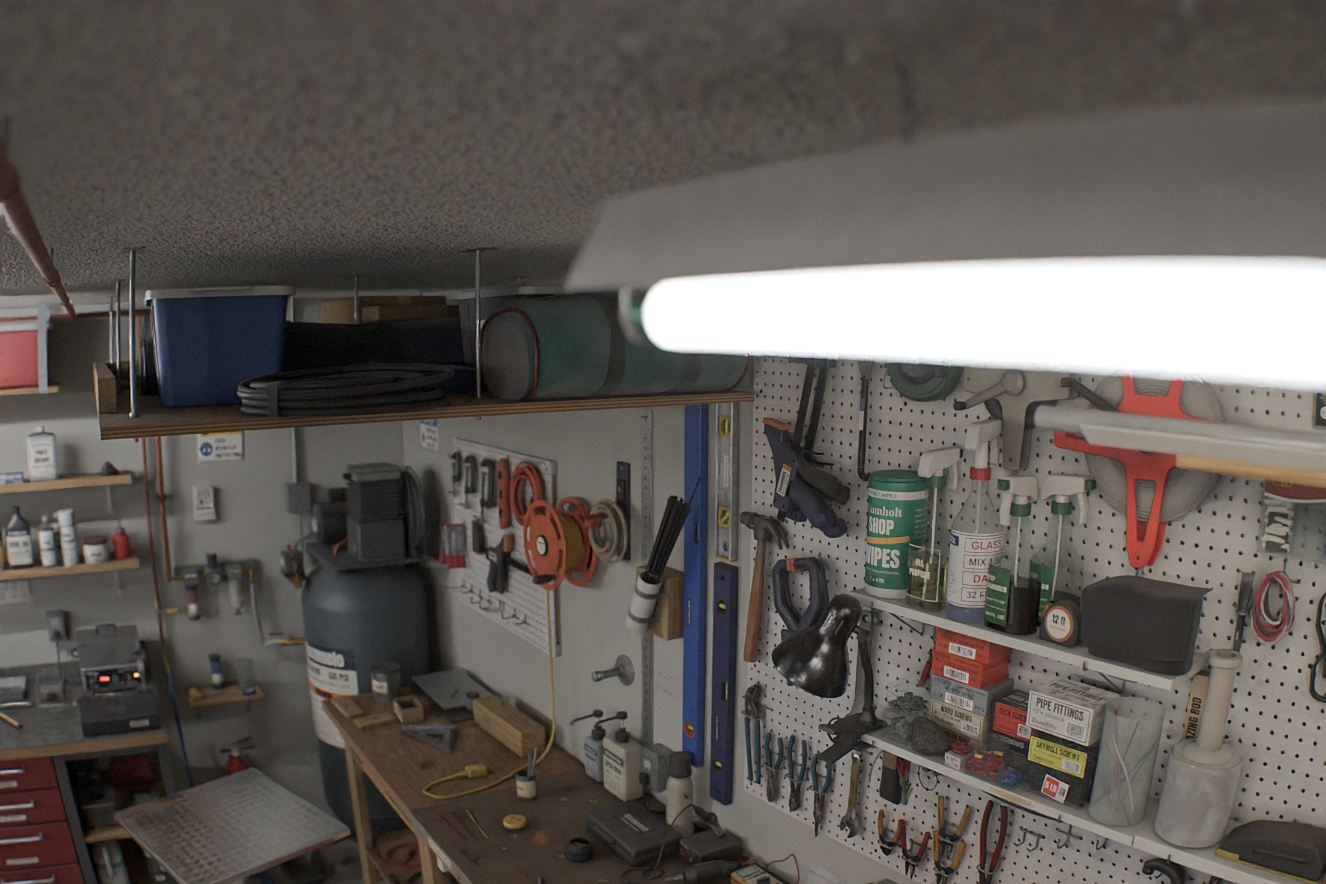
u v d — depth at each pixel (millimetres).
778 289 476
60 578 3123
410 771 2708
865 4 400
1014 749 1421
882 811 1748
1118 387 1287
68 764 3080
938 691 1544
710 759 2242
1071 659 1262
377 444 3891
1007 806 1516
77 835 2629
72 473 3133
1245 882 997
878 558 1592
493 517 3179
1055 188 317
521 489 2987
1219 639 1187
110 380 1485
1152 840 1134
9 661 2994
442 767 2752
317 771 3820
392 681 3250
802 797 1972
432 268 2222
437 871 2593
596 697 2735
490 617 3266
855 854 1872
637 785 2490
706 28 445
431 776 2685
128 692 3092
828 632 1580
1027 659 1485
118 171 713
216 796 2734
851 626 1574
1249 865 1012
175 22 370
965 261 339
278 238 1373
